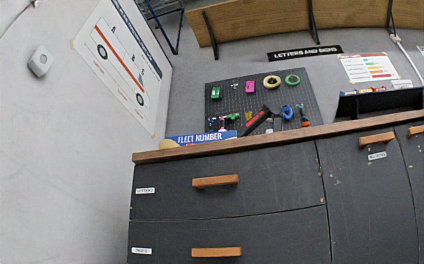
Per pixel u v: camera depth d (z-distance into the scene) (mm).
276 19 1803
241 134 1263
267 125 1517
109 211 984
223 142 740
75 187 808
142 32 1554
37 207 599
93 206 887
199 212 672
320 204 582
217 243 613
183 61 2086
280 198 626
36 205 597
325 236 534
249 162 705
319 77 1599
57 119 764
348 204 553
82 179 857
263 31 1927
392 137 552
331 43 1730
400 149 567
